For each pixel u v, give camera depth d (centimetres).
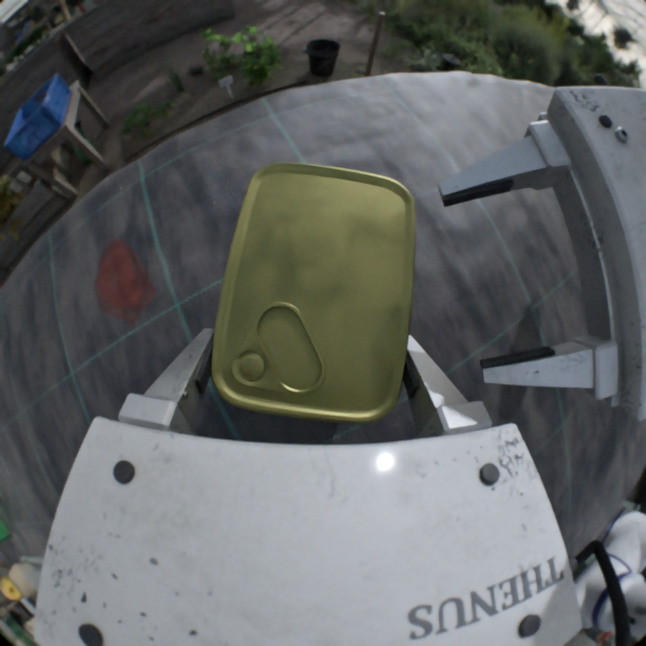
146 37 97.1
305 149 21.0
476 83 24.3
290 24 120.2
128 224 19.3
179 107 103.6
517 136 23.7
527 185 8.0
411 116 22.4
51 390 17.0
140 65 109.7
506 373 8.2
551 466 19.4
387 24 127.2
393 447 5.8
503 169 7.4
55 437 16.5
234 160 20.5
